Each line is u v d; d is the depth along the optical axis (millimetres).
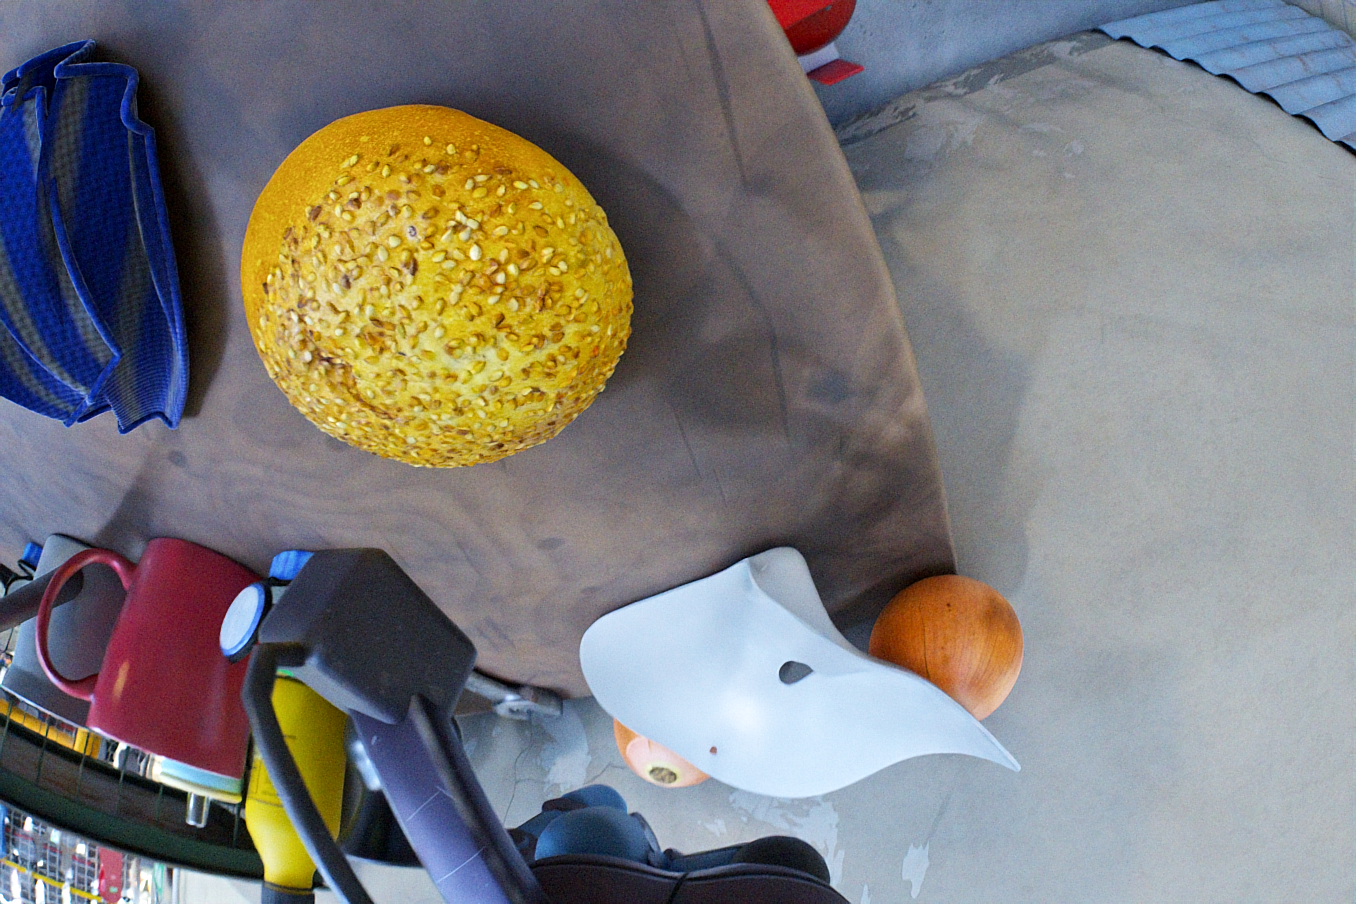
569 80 66
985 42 549
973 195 446
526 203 62
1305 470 149
